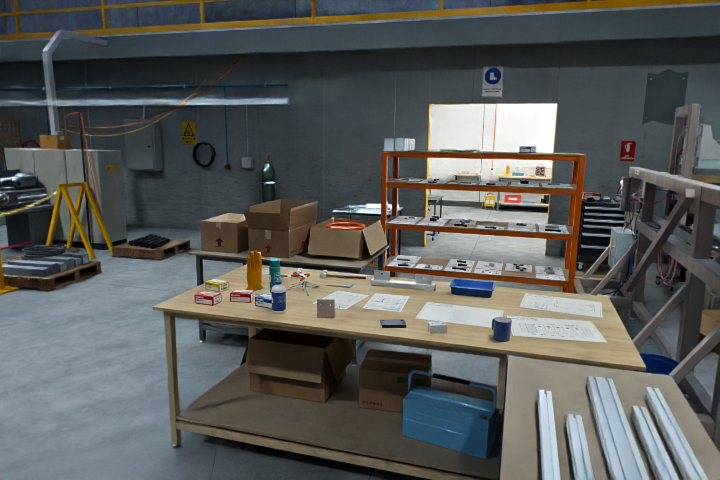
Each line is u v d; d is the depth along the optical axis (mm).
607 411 1647
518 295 3173
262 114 9257
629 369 2247
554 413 1710
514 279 5877
